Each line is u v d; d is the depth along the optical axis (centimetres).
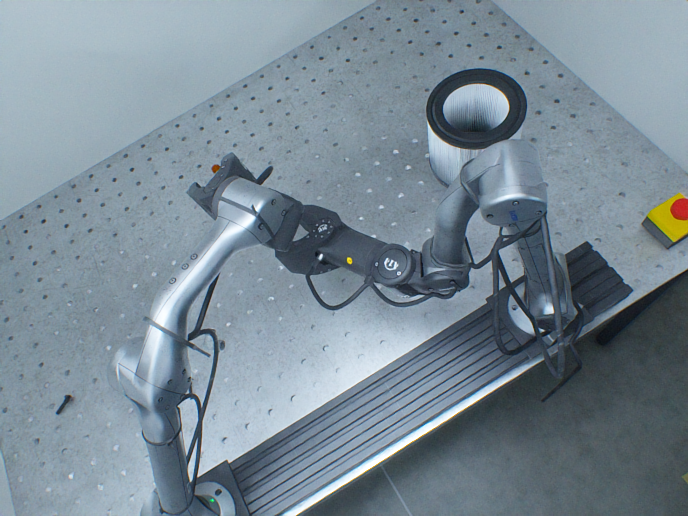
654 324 172.1
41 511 100.8
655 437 159.2
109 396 107.6
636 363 168.5
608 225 101.4
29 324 118.6
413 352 94.9
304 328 105.2
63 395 109.8
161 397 56.0
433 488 165.5
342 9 134.6
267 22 126.5
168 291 55.9
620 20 96.6
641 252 98.1
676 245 97.4
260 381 102.6
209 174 125.7
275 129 127.3
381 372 94.6
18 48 102.9
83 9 103.3
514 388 172.7
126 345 58.0
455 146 95.9
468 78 100.7
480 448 167.5
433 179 113.1
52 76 110.7
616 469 157.8
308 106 128.1
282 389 101.1
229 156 84.5
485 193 53.6
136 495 98.5
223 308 110.6
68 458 104.0
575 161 108.2
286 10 126.5
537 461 162.8
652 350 169.1
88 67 113.0
